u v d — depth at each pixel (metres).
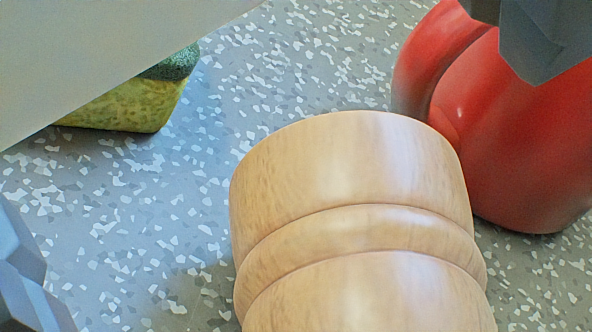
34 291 0.079
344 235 0.197
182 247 0.245
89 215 0.239
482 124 0.278
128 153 0.257
